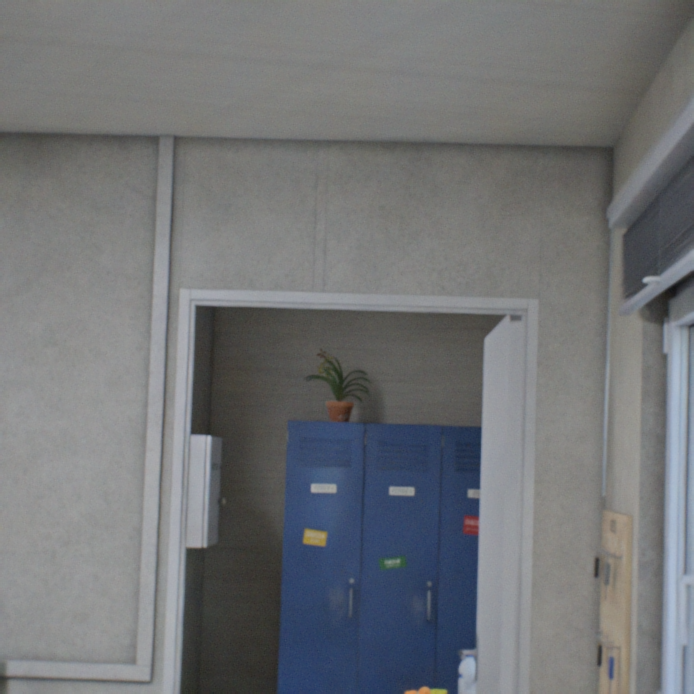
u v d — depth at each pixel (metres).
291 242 4.355
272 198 4.367
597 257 4.314
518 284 4.318
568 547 4.259
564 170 4.336
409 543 7.104
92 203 4.389
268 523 7.643
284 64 3.555
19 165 4.407
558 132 4.174
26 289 4.380
